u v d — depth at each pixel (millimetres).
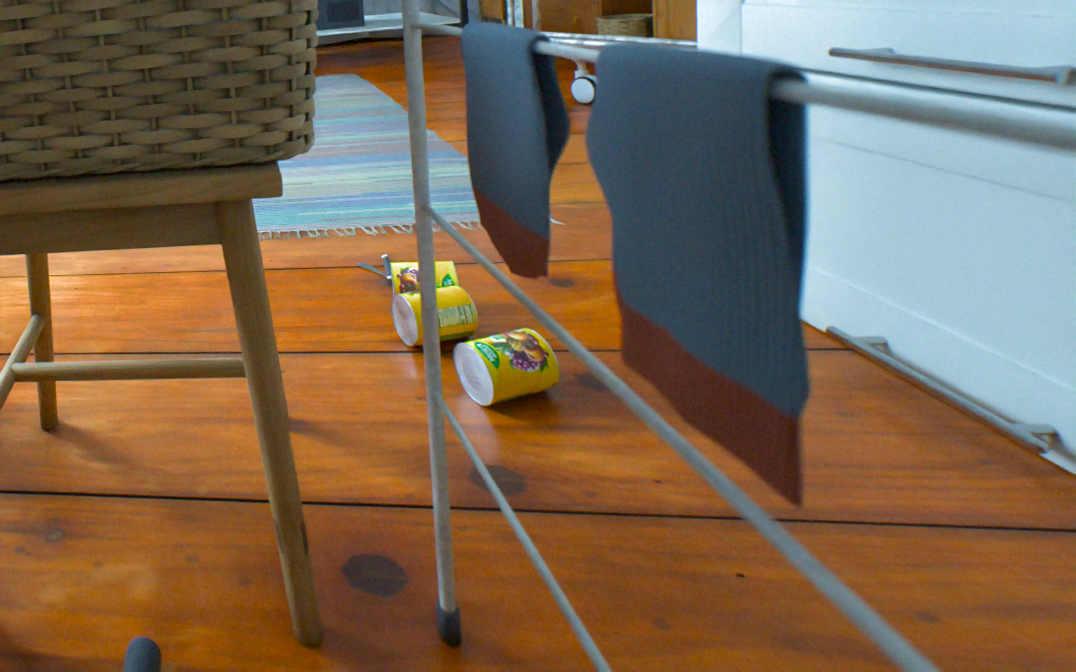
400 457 739
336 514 672
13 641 576
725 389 205
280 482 537
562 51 283
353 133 2175
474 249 407
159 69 515
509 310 1015
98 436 830
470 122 378
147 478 750
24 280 1321
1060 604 512
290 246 1342
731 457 688
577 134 1901
